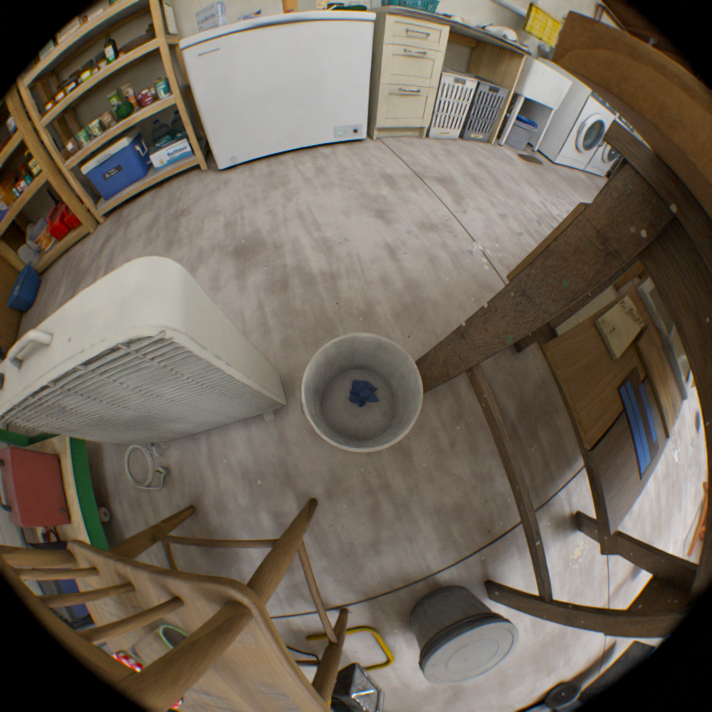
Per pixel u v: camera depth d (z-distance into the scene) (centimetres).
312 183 105.7
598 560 40.6
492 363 72.8
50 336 14.0
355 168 112.7
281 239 89.5
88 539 23.2
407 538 52.0
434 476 59.1
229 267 83.6
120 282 17.3
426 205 101.9
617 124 11.2
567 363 46.3
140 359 19.5
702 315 9.9
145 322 16.7
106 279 17.5
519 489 37.8
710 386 8.8
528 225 103.7
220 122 84.3
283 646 12.2
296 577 45.8
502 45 70.7
